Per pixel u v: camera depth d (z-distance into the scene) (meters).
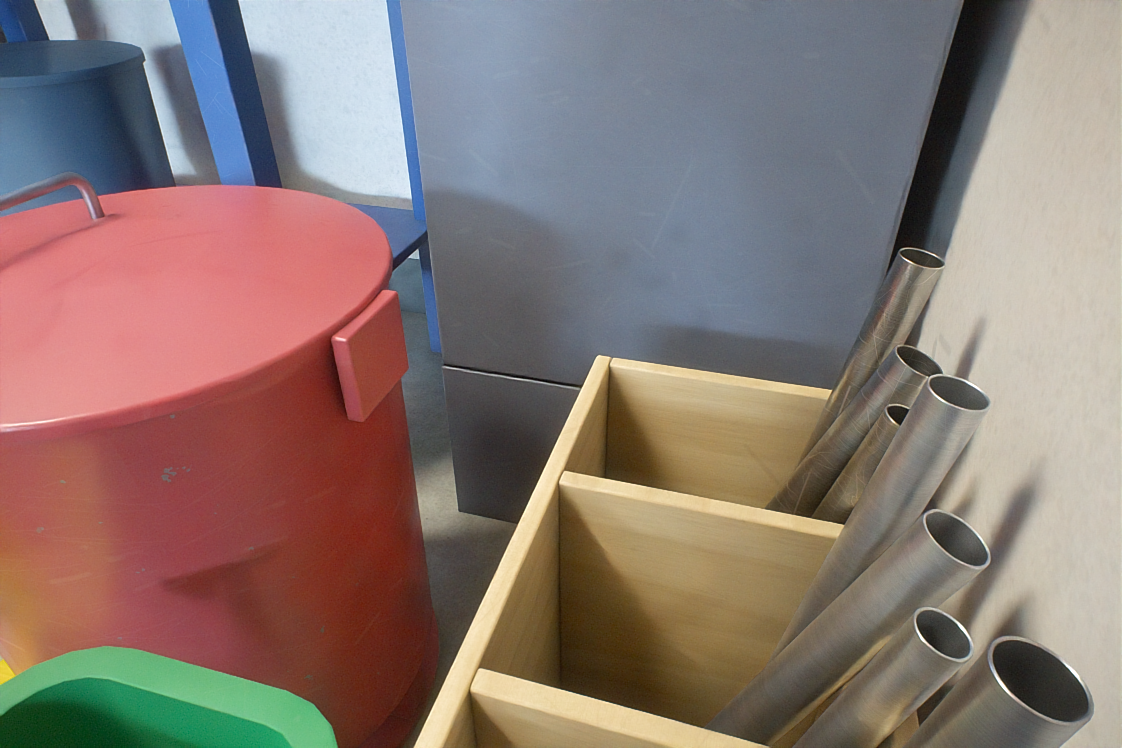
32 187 0.442
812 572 0.415
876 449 0.386
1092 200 0.322
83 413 0.326
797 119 0.507
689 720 0.525
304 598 0.453
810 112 0.502
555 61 0.532
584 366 0.672
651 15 0.498
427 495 0.858
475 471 0.790
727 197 0.550
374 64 1.013
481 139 0.581
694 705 0.514
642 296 0.616
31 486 0.344
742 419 0.532
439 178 0.610
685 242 0.579
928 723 0.222
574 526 0.450
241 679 0.328
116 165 0.865
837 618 0.332
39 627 0.406
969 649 0.270
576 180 0.576
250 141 0.619
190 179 1.211
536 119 0.559
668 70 0.513
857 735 0.302
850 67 0.481
